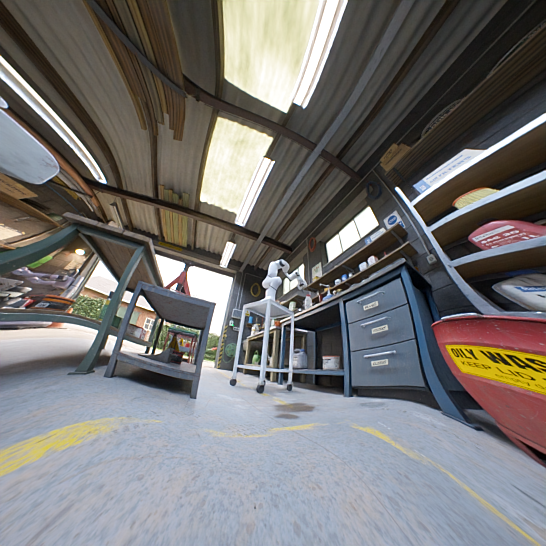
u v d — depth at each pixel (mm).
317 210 3467
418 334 696
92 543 148
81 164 2567
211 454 231
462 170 807
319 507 170
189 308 1030
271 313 1848
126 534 148
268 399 913
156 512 155
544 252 642
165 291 810
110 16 1138
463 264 741
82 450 217
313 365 2211
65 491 181
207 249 5066
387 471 233
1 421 299
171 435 265
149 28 1116
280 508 163
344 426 414
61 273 2878
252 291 5186
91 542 149
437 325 578
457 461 308
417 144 1187
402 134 1629
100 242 879
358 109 1657
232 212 3776
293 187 2645
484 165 813
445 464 288
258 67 1459
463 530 206
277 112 1868
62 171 2193
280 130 1873
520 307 733
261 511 159
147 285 778
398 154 1369
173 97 1331
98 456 207
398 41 1369
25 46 1663
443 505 220
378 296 1057
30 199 2583
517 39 1180
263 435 359
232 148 2436
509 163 817
